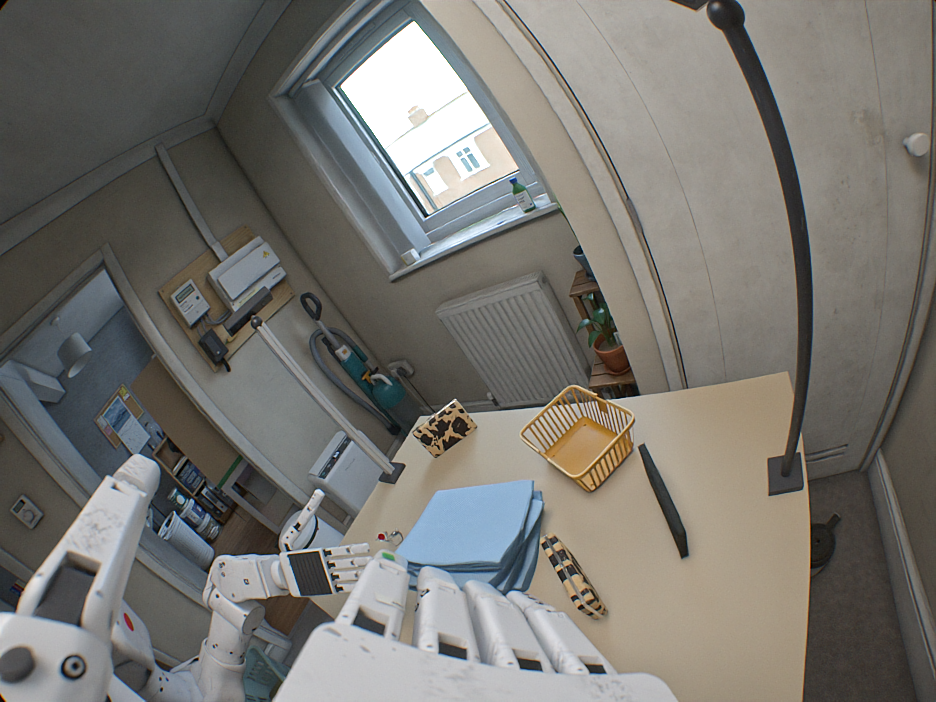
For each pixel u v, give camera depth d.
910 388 0.344
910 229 0.228
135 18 0.352
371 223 1.544
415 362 2.002
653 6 0.275
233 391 1.423
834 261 0.374
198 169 1.300
